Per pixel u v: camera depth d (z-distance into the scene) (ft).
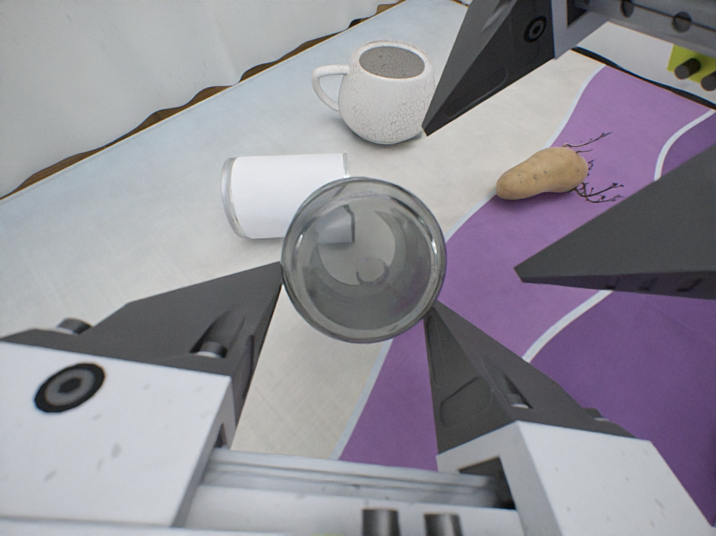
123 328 0.177
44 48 0.834
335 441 0.664
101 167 1.040
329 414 0.690
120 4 0.889
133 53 1.003
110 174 1.026
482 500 0.195
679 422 0.705
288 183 0.708
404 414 0.695
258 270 0.314
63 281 0.829
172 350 0.172
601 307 0.842
